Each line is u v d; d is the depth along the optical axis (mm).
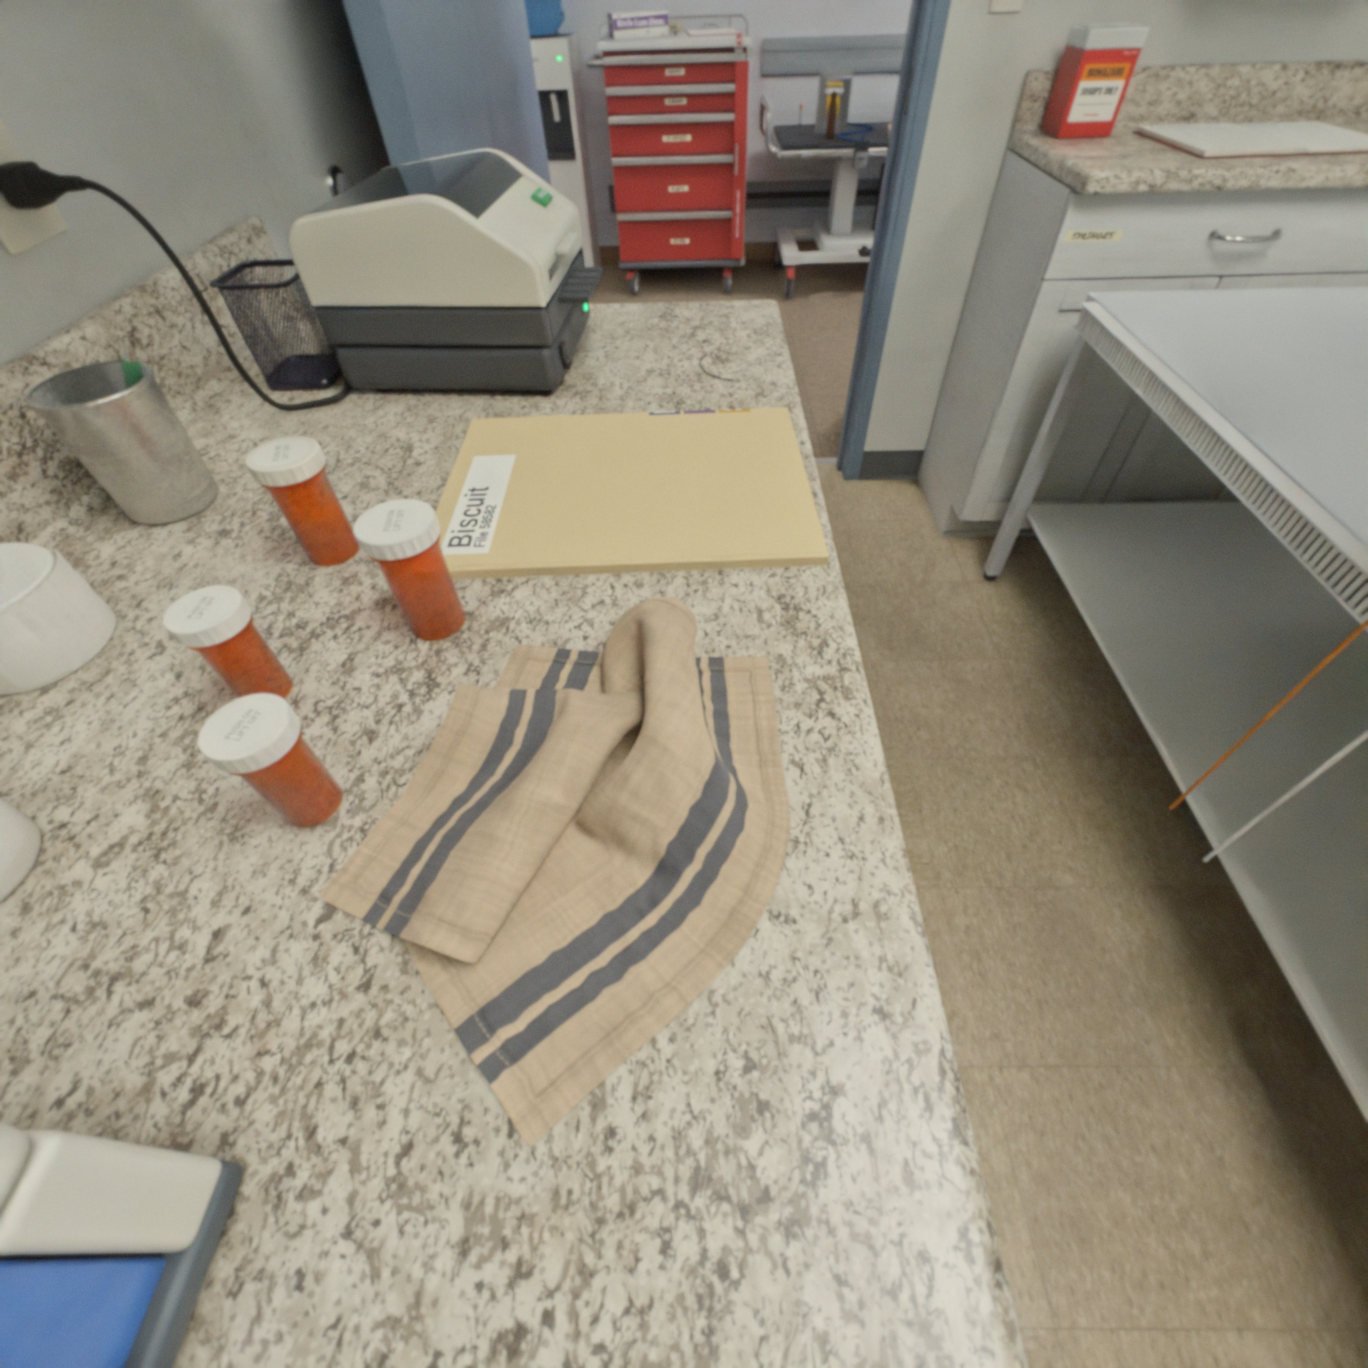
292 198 854
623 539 477
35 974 288
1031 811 1354
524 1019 270
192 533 508
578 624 430
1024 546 1943
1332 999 894
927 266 1730
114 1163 181
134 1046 268
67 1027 273
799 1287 215
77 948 295
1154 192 1239
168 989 282
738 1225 226
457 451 583
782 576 457
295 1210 231
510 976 281
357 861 319
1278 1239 904
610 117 2849
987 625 1724
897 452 2133
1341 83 1437
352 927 299
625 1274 218
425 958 287
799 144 2879
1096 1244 905
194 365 653
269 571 474
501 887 289
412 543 363
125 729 379
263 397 623
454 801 339
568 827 327
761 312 787
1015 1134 990
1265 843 1049
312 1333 211
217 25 723
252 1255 224
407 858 316
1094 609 1421
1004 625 1722
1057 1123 998
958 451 1842
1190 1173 954
